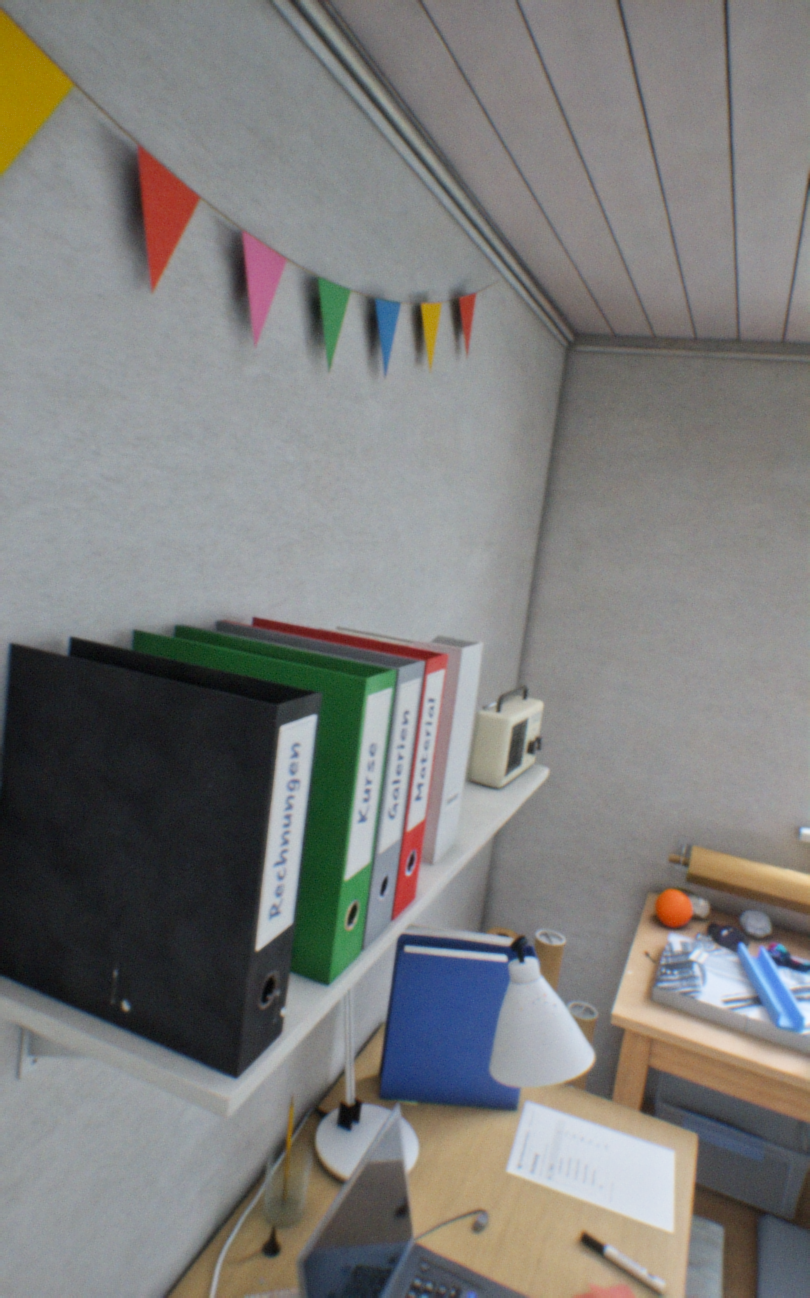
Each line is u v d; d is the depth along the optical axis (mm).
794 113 1138
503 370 1997
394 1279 1271
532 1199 1487
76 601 838
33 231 718
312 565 1281
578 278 1976
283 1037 759
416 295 1467
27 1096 891
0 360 709
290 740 683
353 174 1199
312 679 831
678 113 1177
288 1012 797
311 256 1132
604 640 2556
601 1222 1457
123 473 869
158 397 899
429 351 1511
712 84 1093
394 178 1317
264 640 1030
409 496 1591
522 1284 1316
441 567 1825
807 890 2243
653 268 1837
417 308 1481
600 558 2543
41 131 709
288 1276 1277
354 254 1240
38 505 773
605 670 2561
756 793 2420
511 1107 1708
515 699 1724
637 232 1639
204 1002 703
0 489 731
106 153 778
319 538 1287
